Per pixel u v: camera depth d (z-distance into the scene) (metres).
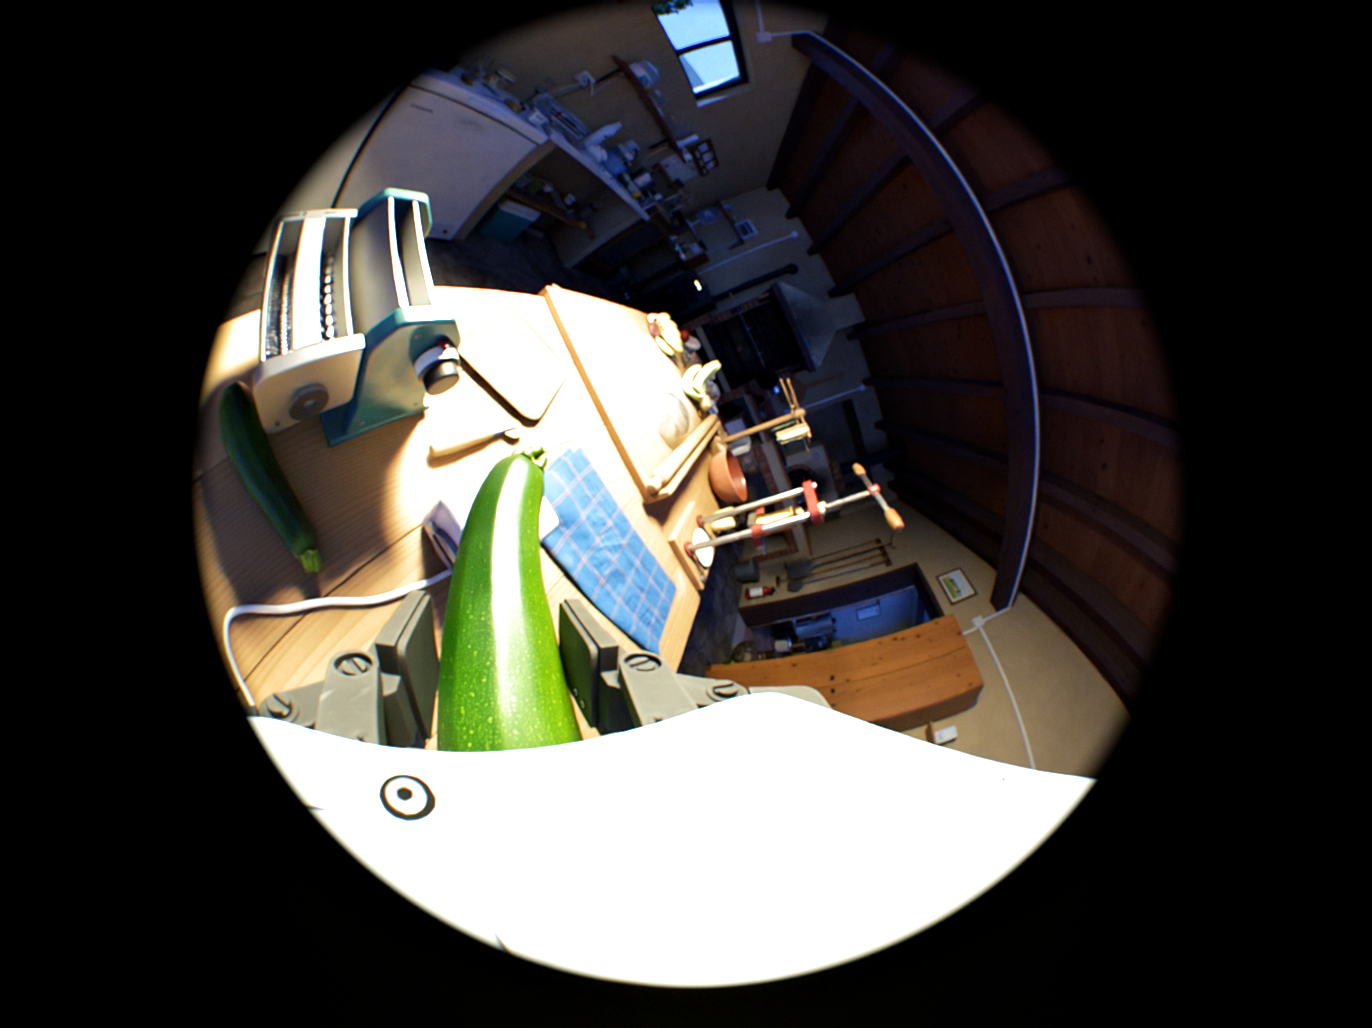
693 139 1.163
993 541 1.650
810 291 2.718
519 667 0.065
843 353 2.935
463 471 0.288
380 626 0.145
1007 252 0.557
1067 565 0.750
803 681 1.599
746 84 0.629
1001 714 0.728
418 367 0.153
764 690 0.063
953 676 1.004
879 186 1.030
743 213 2.439
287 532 0.068
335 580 0.115
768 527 0.635
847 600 2.732
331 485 0.130
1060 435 0.745
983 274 0.690
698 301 2.634
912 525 2.871
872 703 1.198
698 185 1.969
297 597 0.071
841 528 3.589
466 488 0.205
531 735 0.050
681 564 0.710
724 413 3.182
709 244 2.726
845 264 2.184
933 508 2.500
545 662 0.074
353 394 0.124
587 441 0.534
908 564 2.441
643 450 0.678
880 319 2.212
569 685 0.078
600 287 2.497
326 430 0.121
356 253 0.068
